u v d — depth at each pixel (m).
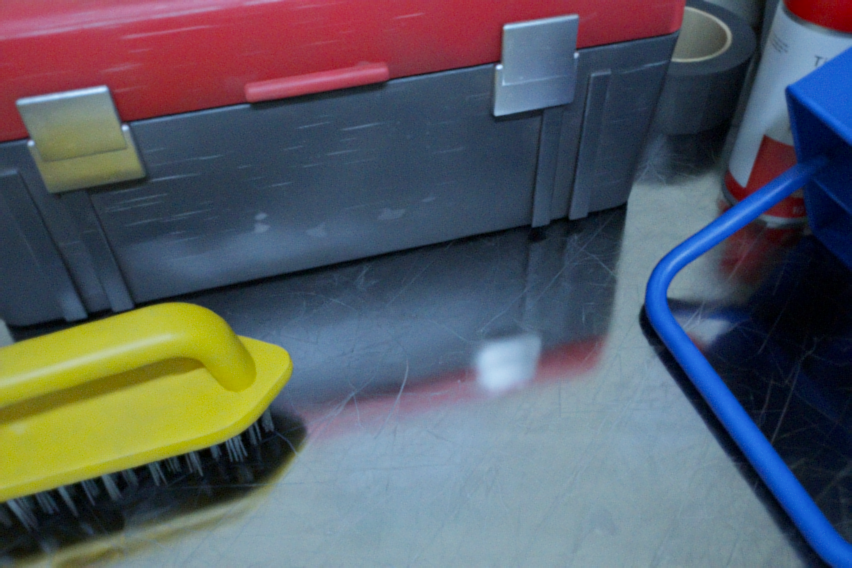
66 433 0.357
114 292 0.438
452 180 0.455
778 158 0.472
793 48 0.431
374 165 0.431
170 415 0.363
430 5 0.374
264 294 0.465
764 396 0.410
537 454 0.388
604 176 0.488
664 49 0.428
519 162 0.459
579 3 0.395
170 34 0.350
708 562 0.349
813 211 0.476
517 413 0.405
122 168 0.382
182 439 0.355
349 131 0.410
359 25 0.371
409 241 0.482
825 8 0.407
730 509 0.366
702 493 0.372
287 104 0.388
